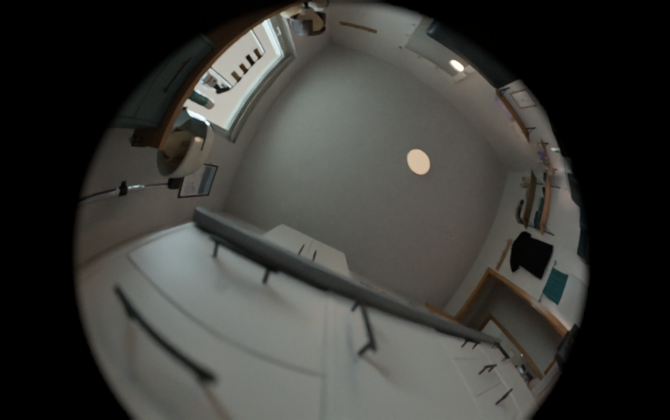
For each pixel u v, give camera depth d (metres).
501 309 1.870
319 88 1.267
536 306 0.697
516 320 1.408
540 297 0.656
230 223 0.373
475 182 1.621
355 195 1.769
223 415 0.077
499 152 1.288
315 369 0.191
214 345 0.145
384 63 1.027
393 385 0.202
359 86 1.247
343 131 1.503
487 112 0.807
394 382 0.210
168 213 0.861
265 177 1.681
